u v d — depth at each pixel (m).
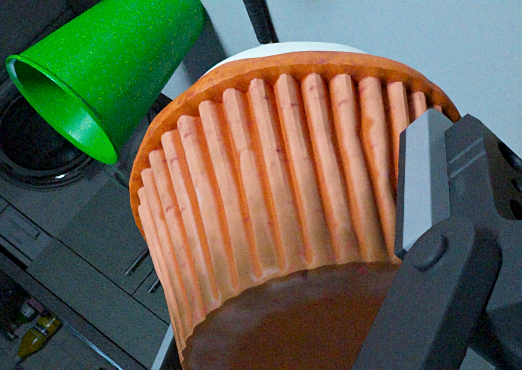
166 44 0.371
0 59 2.344
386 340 0.073
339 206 0.105
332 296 0.104
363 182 0.107
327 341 0.114
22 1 2.269
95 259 2.059
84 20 0.359
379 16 0.301
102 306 1.994
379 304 0.107
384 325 0.075
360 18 0.311
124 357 1.888
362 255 0.100
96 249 2.074
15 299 2.587
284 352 0.116
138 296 2.008
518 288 0.068
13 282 2.224
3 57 2.351
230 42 0.406
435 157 0.099
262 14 0.351
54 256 2.063
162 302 2.000
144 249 2.031
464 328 0.068
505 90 0.286
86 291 2.014
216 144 0.116
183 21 0.379
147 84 0.366
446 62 0.297
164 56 0.372
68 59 0.340
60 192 2.191
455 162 0.099
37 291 1.973
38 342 2.423
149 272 2.041
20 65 0.371
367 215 0.104
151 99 0.376
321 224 0.102
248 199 0.108
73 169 2.178
